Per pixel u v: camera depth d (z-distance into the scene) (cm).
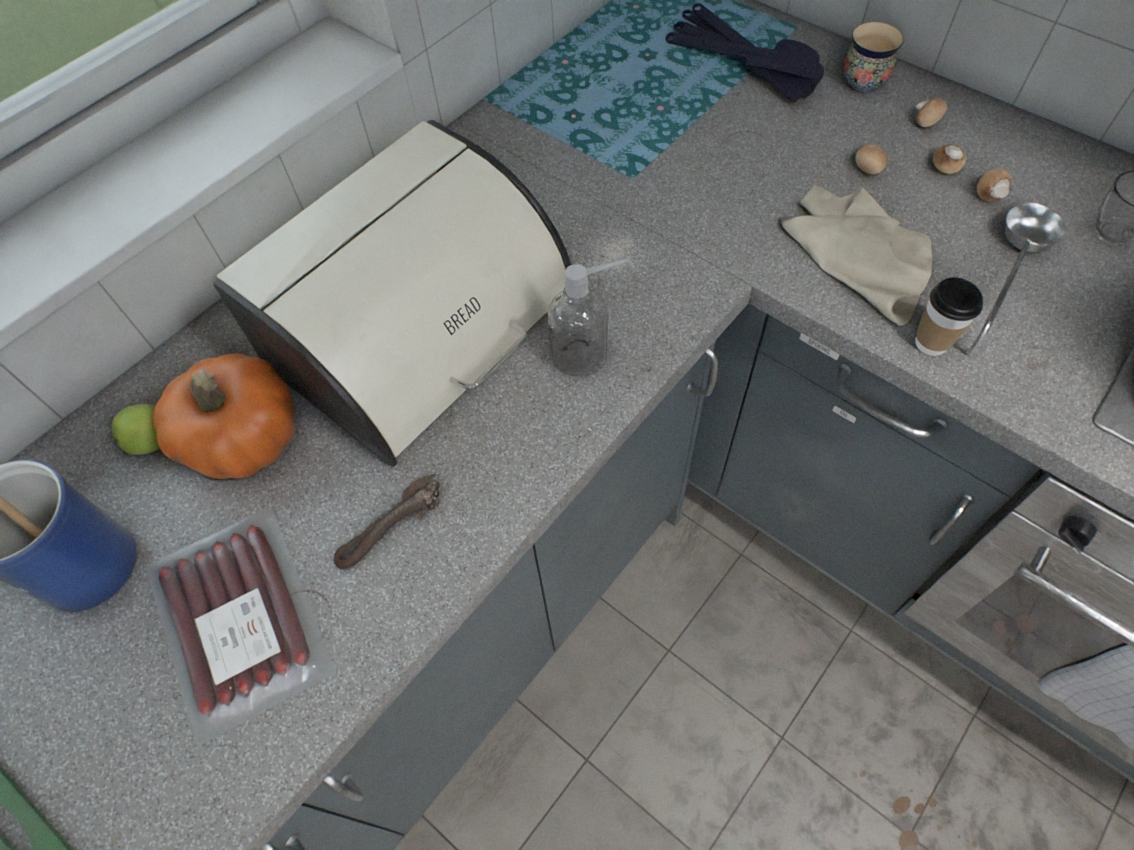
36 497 91.6
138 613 93.9
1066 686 134.1
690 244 121.5
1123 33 117.9
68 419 108.3
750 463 161.9
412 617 92.7
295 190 118.4
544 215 107.6
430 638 91.4
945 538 136.3
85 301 101.3
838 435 135.6
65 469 104.2
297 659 88.6
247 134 111.2
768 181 128.0
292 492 101.5
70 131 104.4
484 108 139.3
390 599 93.9
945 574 136.3
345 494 101.2
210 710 86.3
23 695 89.4
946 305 100.5
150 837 81.6
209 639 89.7
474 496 100.5
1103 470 99.9
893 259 112.5
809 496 155.8
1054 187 125.5
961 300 101.1
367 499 100.7
